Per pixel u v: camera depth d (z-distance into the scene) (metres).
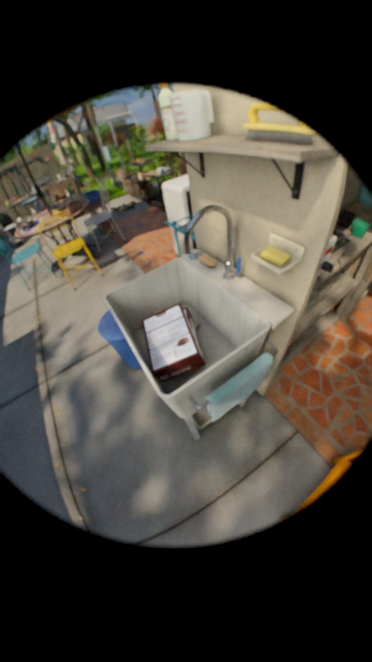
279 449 1.085
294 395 1.268
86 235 3.706
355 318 1.541
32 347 2.005
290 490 0.929
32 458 1.265
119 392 1.517
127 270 2.618
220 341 1.016
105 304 2.240
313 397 1.231
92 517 0.986
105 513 1.000
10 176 5.202
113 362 1.709
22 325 2.281
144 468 1.149
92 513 1.003
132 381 1.559
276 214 0.567
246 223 0.690
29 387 1.681
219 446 1.163
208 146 0.435
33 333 2.147
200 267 0.941
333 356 1.380
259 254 0.633
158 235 3.124
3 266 3.656
